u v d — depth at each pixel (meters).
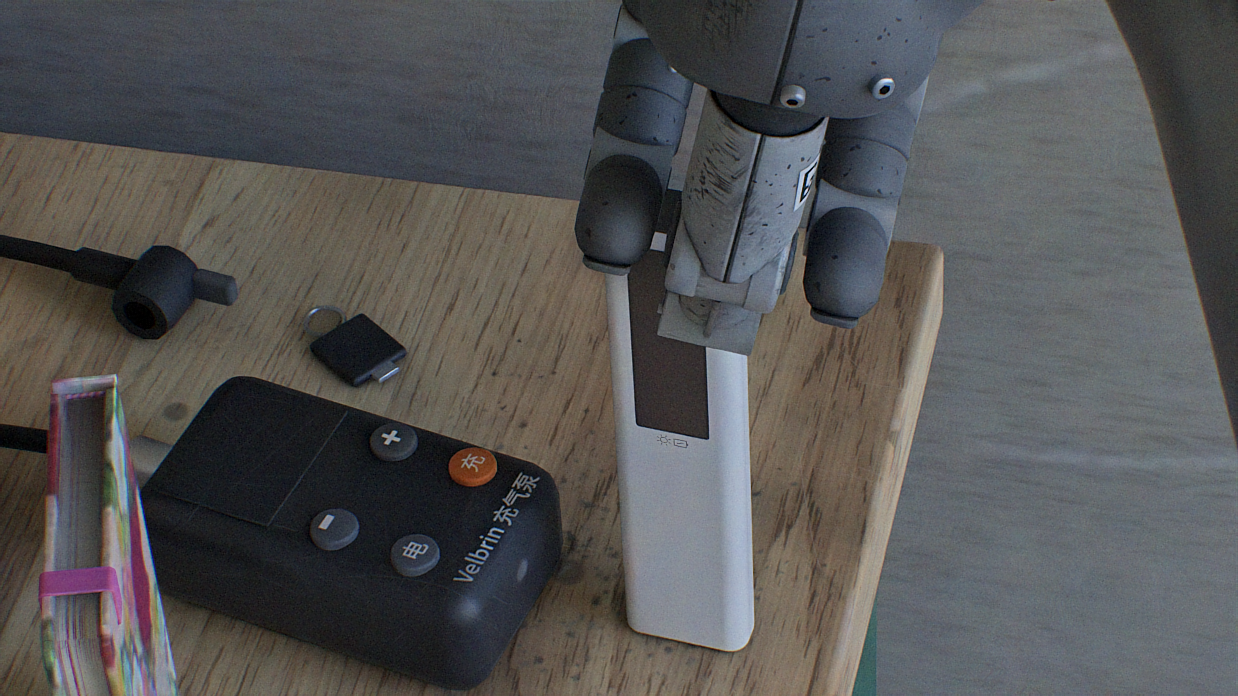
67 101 1.505
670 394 1.082
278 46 1.458
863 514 1.197
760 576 1.180
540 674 1.154
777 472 1.212
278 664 1.161
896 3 0.881
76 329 1.273
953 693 1.643
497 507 1.143
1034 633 1.603
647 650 1.159
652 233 0.957
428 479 1.152
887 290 1.271
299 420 1.172
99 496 1.012
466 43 1.435
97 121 1.509
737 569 1.129
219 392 1.185
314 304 1.277
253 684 1.155
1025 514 1.552
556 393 1.242
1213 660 1.590
